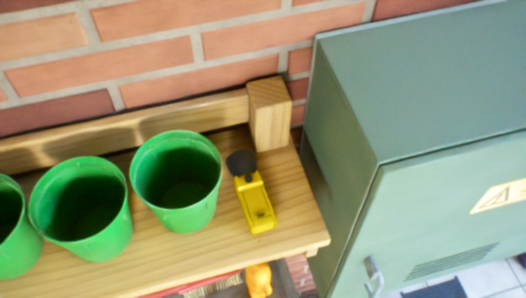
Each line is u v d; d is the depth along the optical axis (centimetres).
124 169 79.7
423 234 81.9
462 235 89.2
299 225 74.2
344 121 66.9
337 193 78.0
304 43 73.2
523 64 67.6
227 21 65.4
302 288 183.2
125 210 65.2
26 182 78.3
